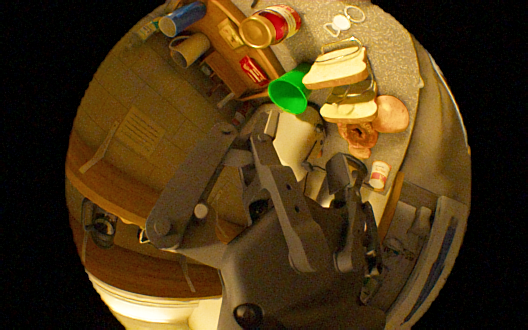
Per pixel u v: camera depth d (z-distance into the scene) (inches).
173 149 16.28
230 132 2.42
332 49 6.61
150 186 15.20
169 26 5.28
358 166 16.36
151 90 11.23
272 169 2.16
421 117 23.75
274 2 4.36
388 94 6.80
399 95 6.08
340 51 6.08
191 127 17.07
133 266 11.90
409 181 50.35
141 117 11.60
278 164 2.57
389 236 65.61
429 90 14.29
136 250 14.88
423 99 18.63
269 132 3.05
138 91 10.00
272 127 3.21
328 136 16.78
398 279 53.55
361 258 2.00
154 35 6.99
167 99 13.27
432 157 29.17
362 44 4.71
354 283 2.04
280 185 2.07
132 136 11.51
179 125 15.77
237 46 9.11
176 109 14.66
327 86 6.10
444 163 24.28
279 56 9.65
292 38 7.28
